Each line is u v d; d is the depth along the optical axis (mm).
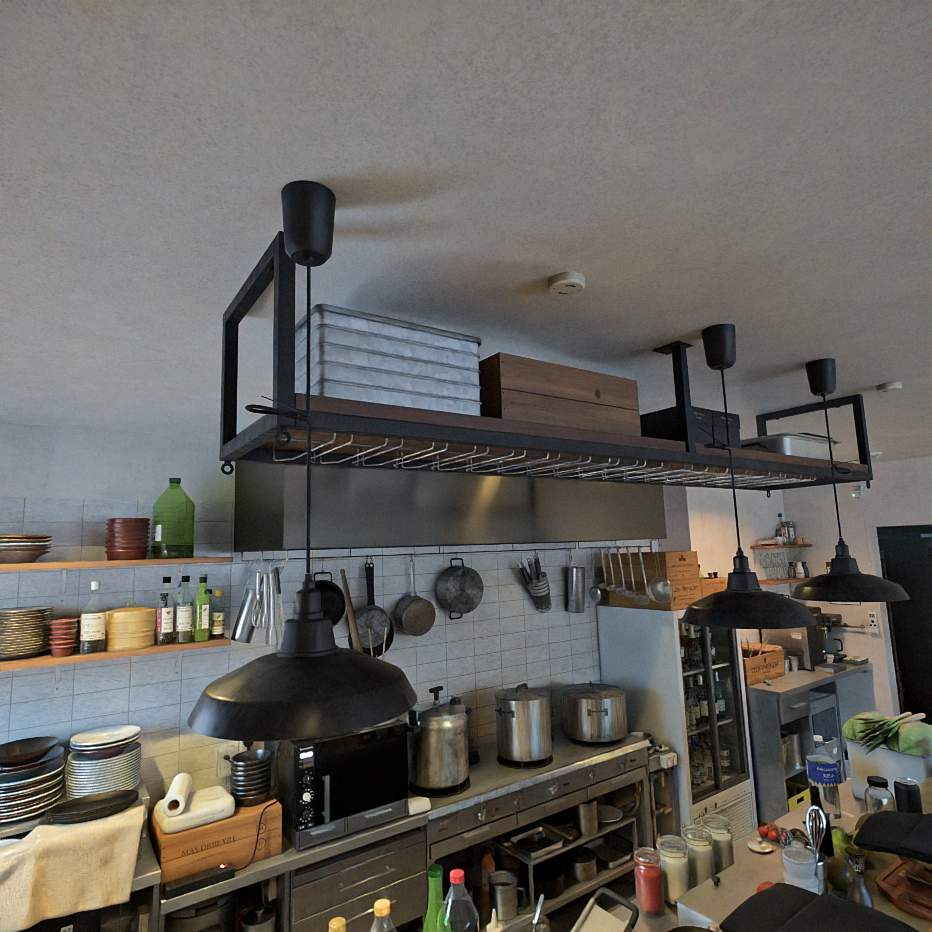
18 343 1514
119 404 2138
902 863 1637
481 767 3050
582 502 3100
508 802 2804
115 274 1167
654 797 3639
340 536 2303
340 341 1109
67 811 1973
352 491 2357
